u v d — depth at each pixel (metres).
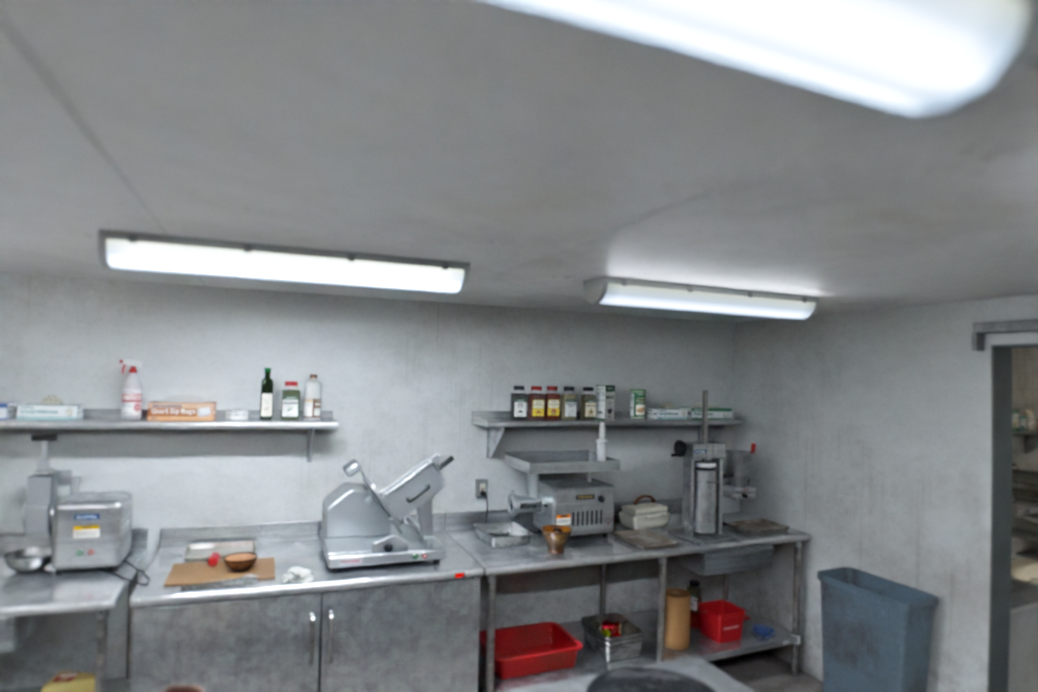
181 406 2.973
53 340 2.981
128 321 3.109
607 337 4.159
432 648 2.891
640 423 3.883
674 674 1.916
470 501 3.760
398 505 2.909
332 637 2.671
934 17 0.554
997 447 2.873
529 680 3.161
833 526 3.683
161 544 3.104
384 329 3.601
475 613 2.977
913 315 3.273
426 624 2.885
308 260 2.138
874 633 3.094
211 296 3.261
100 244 1.901
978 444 2.928
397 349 3.626
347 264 2.189
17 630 2.317
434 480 2.979
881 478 3.404
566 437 4.018
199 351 3.230
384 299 3.607
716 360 4.495
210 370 3.246
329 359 3.479
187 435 3.194
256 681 2.599
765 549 3.648
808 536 3.774
